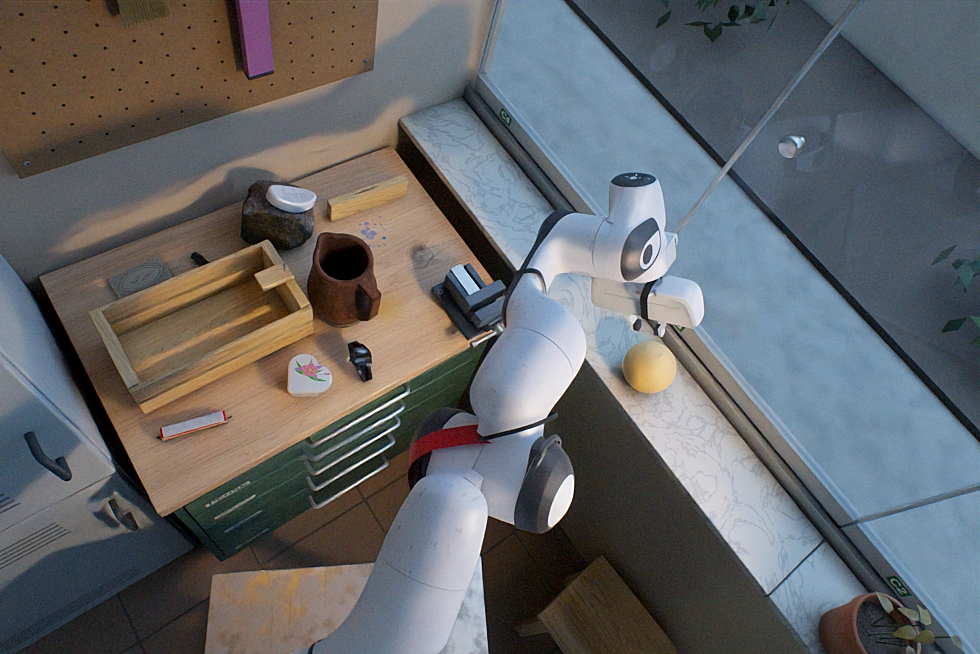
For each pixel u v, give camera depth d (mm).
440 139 1521
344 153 1513
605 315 1391
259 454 1179
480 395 806
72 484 1081
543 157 1477
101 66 971
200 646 1782
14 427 854
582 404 1615
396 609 721
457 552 734
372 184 1508
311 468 1468
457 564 735
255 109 1244
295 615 1094
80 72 960
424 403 1702
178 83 1074
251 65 1089
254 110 1244
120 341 1205
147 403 1130
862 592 1227
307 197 1314
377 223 1462
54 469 916
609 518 1770
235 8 1025
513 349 823
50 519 1138
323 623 1097
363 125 1472
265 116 1274
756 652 1474
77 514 1187
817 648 1160
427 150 1497
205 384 1201
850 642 1076
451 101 1585
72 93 979
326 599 1115
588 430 1648
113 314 1149
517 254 1416
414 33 1331
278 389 1241
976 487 987
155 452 1143
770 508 1266
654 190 1023
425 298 1399
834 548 1261
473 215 1446
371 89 1391
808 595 1202
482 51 1510
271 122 1296
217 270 1226
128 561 1577
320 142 1432
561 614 1713
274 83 1195
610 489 1692
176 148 1207
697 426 1315
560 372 829
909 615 1016
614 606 1751
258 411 1214
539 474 788
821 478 1235
